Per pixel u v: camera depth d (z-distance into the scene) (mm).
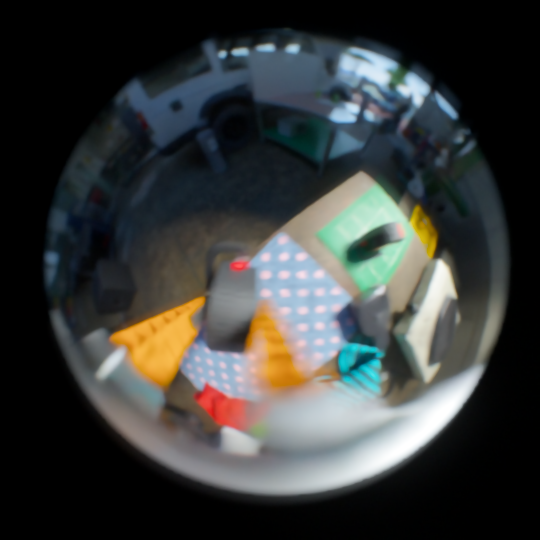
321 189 1257
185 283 1119
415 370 120
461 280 181
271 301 197
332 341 181
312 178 1291
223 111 765
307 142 1152
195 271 1138
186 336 54
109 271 753
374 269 201
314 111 582
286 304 196
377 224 217
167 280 1132
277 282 202
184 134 729
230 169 1372
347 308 190
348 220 220
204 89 380
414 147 1736
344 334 182
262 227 1190
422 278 181
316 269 204
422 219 285
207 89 396
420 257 202
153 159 1771
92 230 792
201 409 151
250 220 1209
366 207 225
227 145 1267
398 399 125
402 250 205
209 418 144
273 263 208
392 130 1611
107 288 629
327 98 753
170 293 1104
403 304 186
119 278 883
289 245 212
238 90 556
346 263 206
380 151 1469
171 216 1285
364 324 155
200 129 730
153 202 1382
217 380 170
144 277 1151
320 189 1258
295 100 674
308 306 194
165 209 1320
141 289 1123
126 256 1234
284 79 538
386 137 1665
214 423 140
